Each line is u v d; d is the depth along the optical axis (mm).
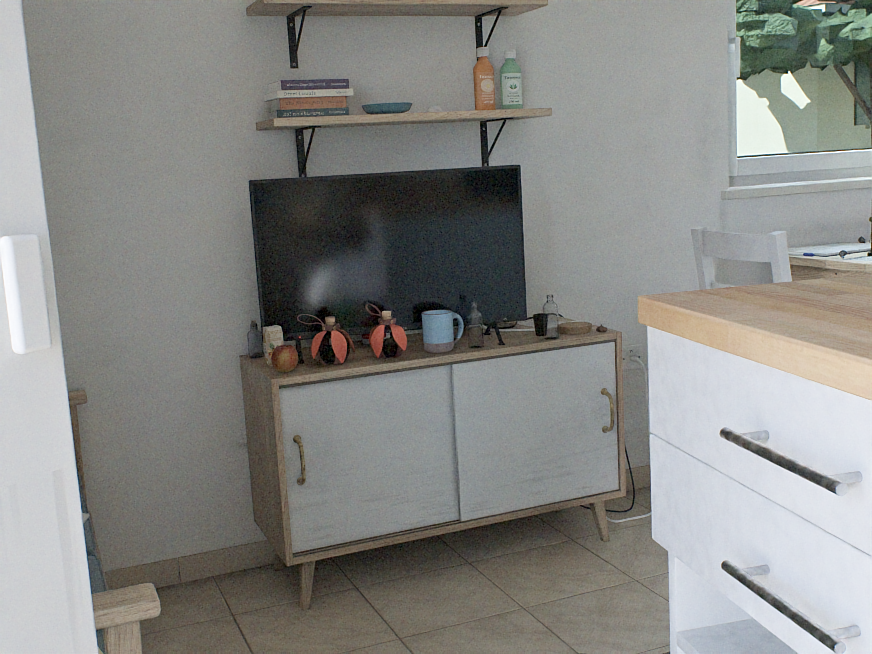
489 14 2903
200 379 2781
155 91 2638
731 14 3393
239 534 2880
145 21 2607
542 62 3059
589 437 2855
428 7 2729
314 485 2573
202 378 2782
